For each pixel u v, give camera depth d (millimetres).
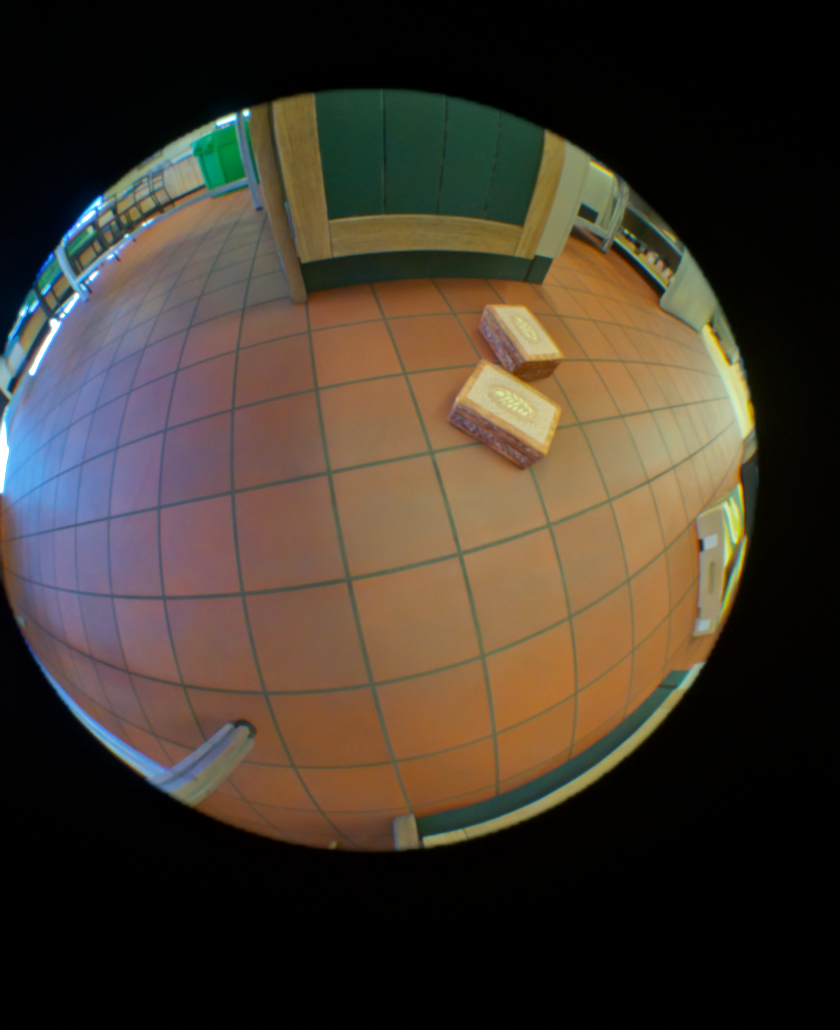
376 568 337
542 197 267
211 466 390
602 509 352
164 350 495
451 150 203
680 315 614
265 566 339
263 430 408
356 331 478
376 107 107
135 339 529
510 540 344
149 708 236
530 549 338
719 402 470
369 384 433
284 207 302
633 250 686
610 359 470
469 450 391
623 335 512
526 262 493
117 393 461
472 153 203
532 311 512
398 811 178
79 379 506
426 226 366
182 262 688
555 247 432
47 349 698
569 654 277
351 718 264
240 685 277
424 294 521
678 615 256
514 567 331
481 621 308
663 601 278
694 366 521
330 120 134
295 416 415
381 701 274
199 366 466
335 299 517
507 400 346
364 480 378
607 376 450
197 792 67
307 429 407
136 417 431
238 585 329
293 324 492
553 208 318
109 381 480
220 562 339
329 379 439
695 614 237
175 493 375
